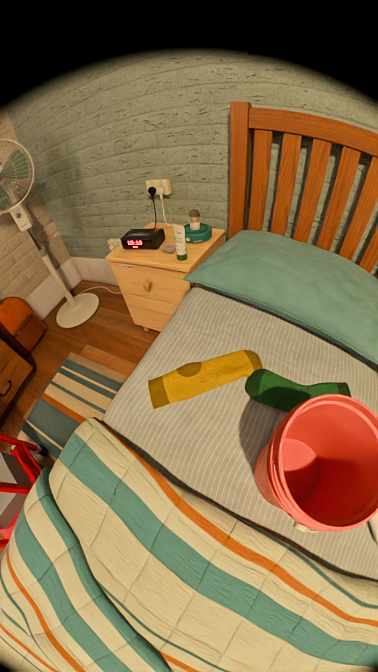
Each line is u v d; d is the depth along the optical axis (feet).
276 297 1.637
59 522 1.054
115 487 1.215
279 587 0.872
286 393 1.508
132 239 2.492
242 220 2.380
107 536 1.090
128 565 1.005
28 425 3.526
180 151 1.909
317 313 1.522
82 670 0.536
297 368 1.625
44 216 3.529
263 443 1.388
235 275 1.750
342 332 1.475
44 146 1.991
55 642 0.637
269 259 1.672
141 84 1.029
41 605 0.793
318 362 1.636
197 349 1.771
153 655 0.655
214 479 1.310
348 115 0.767
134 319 3.898
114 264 2.777
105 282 5.255
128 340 4.257
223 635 0.757
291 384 1.520
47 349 4.392
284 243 1.925
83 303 4.802
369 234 1.820
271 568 0.928
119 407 1.569
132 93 1.161
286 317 1.732
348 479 0.923
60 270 4.729
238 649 0.693
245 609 0.835
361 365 1.591
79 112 1.415
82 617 0.778
